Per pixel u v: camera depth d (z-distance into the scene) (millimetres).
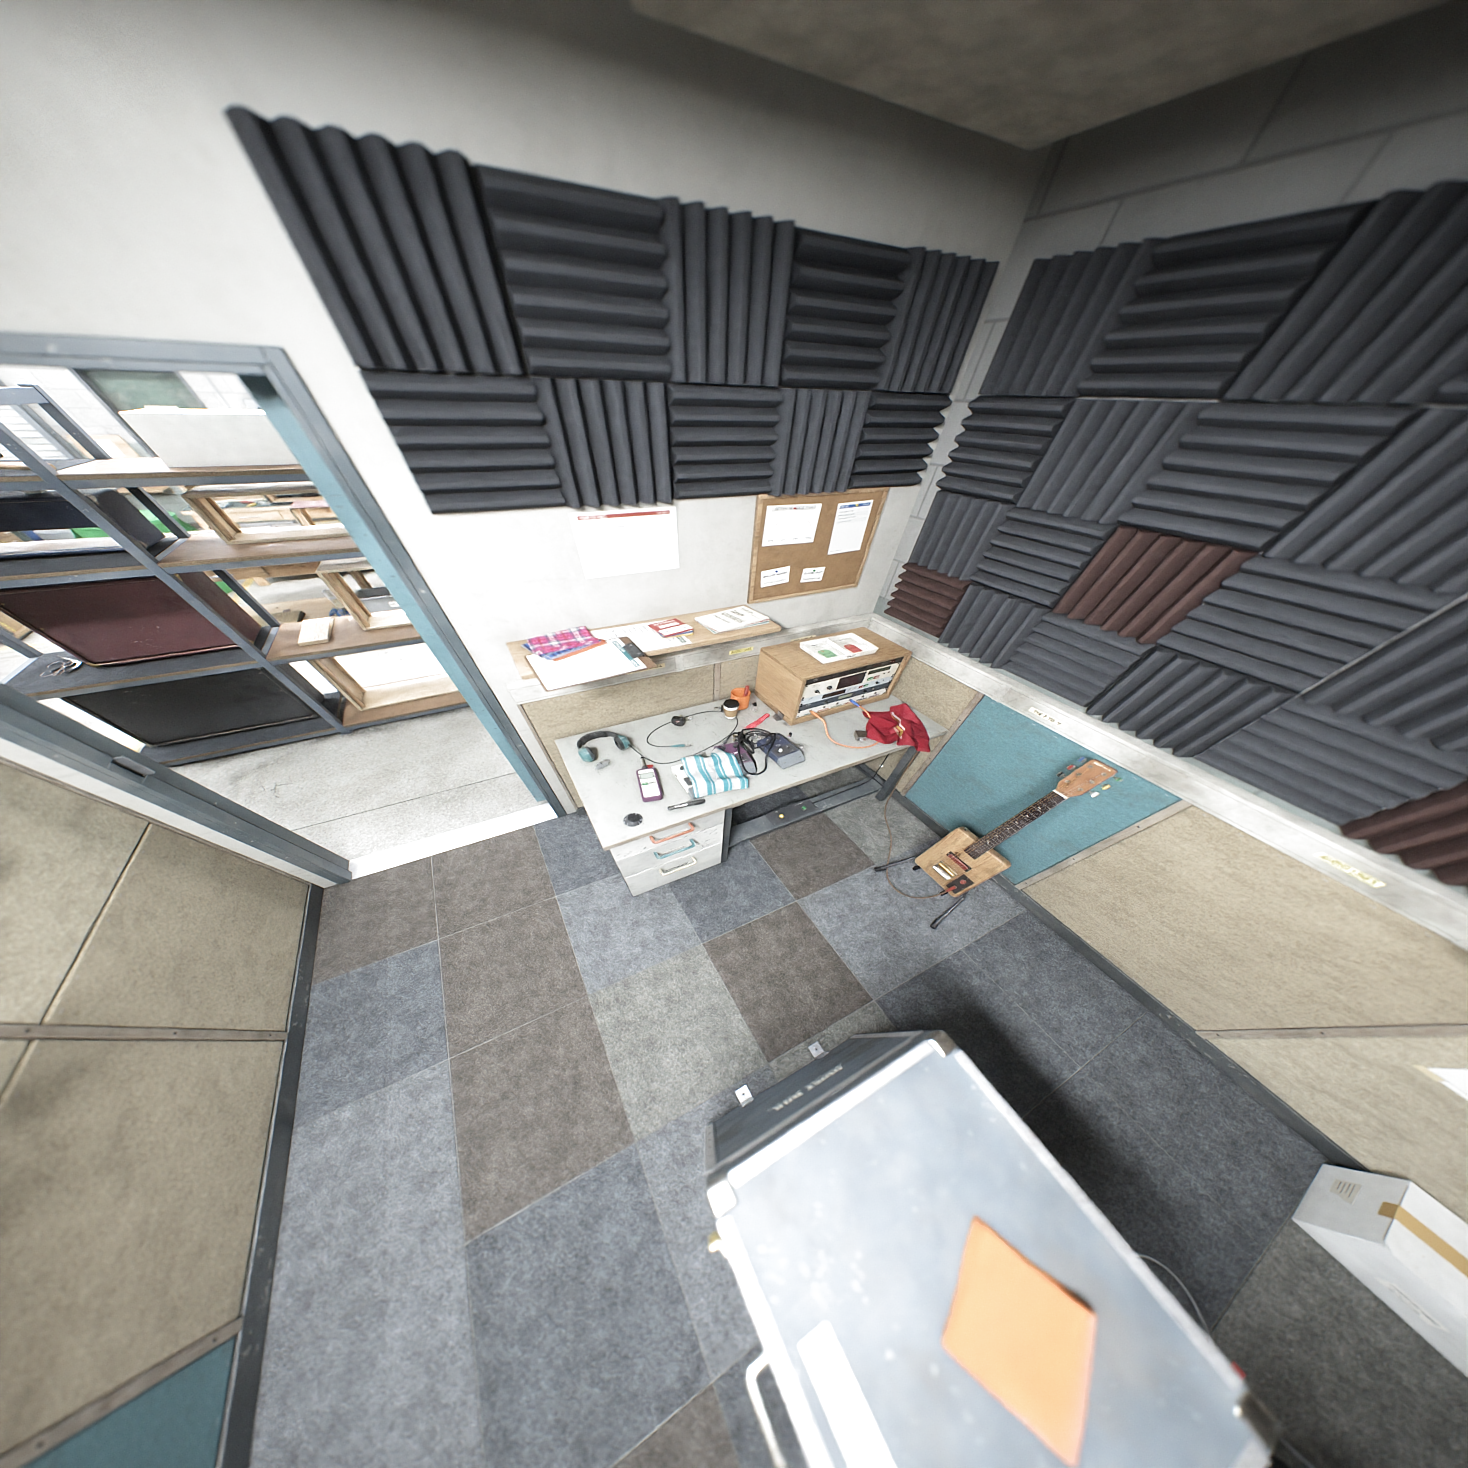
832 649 1741
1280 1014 1231
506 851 2035
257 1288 1014
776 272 907
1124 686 1224
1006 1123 801
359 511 935
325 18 552
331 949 1664
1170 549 1050
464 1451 889
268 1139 1194
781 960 1678
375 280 708
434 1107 1310
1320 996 1136
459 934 1723
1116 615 1170
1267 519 886
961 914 1849
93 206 581
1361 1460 908
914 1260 670
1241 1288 1082
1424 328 686
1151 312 909
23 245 581
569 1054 1423
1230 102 763
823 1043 1467
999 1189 733
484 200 697
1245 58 622
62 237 588
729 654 1738
